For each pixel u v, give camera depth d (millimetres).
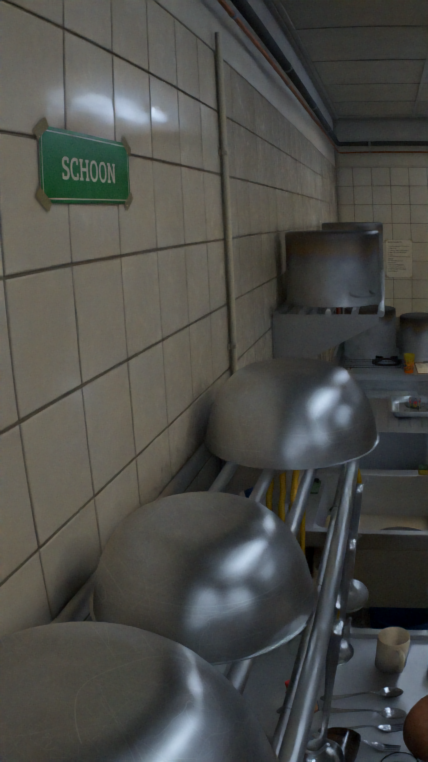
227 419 1163
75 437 772
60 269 730
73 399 767
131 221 932
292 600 636
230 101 1511
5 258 617
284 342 2079
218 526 664
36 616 666
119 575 639
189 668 420
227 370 1504
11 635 456
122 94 879
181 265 1163
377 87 3520
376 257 2040
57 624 474
